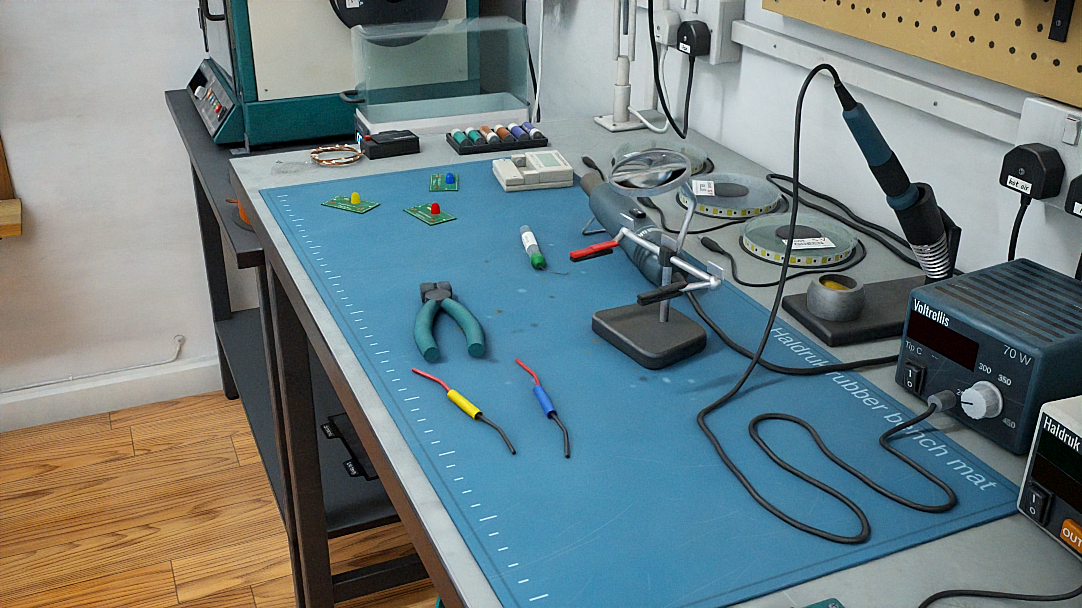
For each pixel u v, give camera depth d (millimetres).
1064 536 677
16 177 2240
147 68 2255
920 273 1082
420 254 1111
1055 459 681
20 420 2443
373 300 1012
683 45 1413
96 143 2276
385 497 1865
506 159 1339
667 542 693
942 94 1066
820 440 794
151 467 2317
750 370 867
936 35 1044
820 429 815
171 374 2545
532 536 697
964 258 1101
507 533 700
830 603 621
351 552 2066
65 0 2141
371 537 2107
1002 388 778
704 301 1015
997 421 788
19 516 2161
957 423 829
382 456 793
